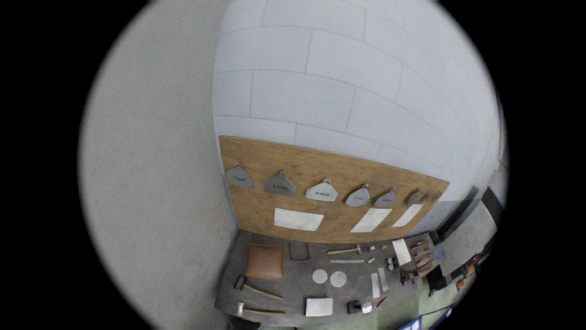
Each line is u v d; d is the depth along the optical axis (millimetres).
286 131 502
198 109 376
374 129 450
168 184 281
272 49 330
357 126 456
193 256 366
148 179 193
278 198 645
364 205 625
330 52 319
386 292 432
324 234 822
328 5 192
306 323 325
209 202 555
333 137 494
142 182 169
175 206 311
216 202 628
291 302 471
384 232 810
